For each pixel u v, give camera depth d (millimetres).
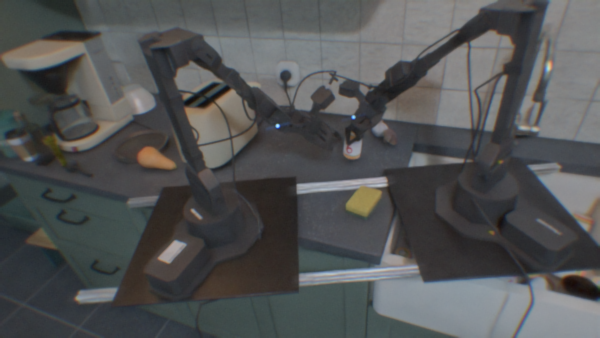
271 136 1248
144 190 1057
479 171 753
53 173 1165
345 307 1044
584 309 705
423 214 856
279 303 1189
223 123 1059
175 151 1217
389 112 1255
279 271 755
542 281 919
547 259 697
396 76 813
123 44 1514
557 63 987
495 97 1098
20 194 1407
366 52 1160
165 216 919
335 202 953
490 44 1018
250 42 1291
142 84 1613
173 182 1077
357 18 1108
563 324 745
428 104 1188
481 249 761
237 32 1285
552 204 850
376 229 865
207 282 746
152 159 1104
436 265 737
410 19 1055
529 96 1062
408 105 1215
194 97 1107
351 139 1034
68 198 1233
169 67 601
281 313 1225
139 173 1128
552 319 747
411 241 793
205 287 737
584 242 755
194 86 1509
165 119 1412
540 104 1007
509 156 779
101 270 1480
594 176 1006
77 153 1255
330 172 1059
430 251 767
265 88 1385
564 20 925
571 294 898
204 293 725
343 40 1164
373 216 901
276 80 1346
